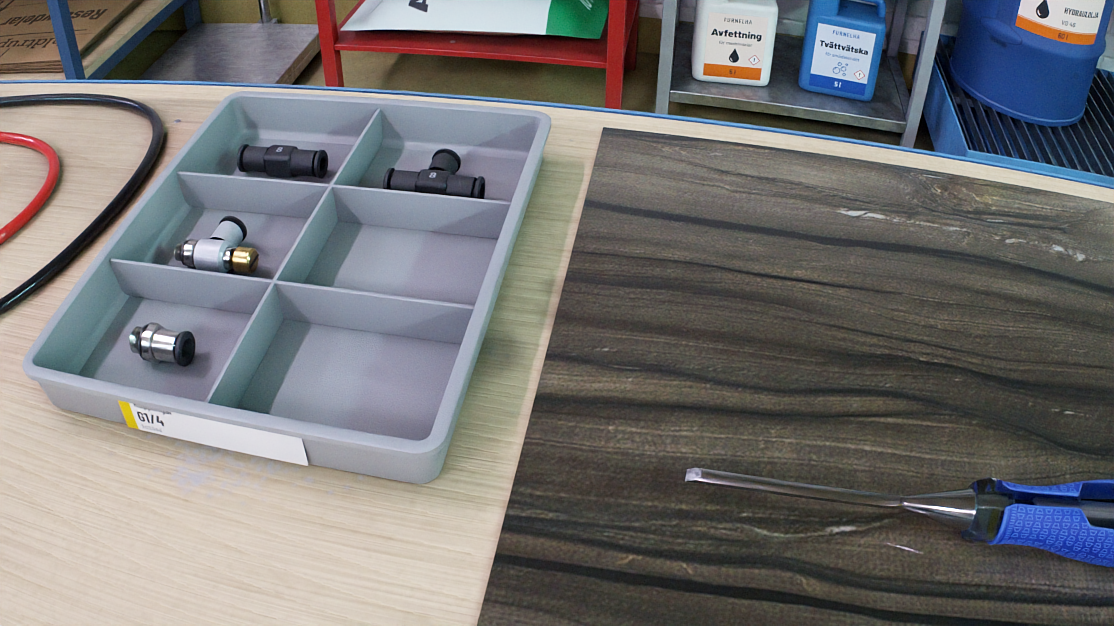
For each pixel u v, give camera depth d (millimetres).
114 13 2299
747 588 323
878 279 454
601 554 336
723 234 479
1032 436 374
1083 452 365
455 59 2492
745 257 466
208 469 362
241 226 460
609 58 2013
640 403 392
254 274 450
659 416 387
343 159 527
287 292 413
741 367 408
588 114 571
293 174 509
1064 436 373
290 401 388
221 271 442
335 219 478
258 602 316
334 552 335
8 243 475
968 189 518
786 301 441
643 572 329
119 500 347
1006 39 1861
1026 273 460
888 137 2232
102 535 333
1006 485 326
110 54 2205
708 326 428
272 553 333
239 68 2316
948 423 381
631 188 509
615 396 395
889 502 334
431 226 474
